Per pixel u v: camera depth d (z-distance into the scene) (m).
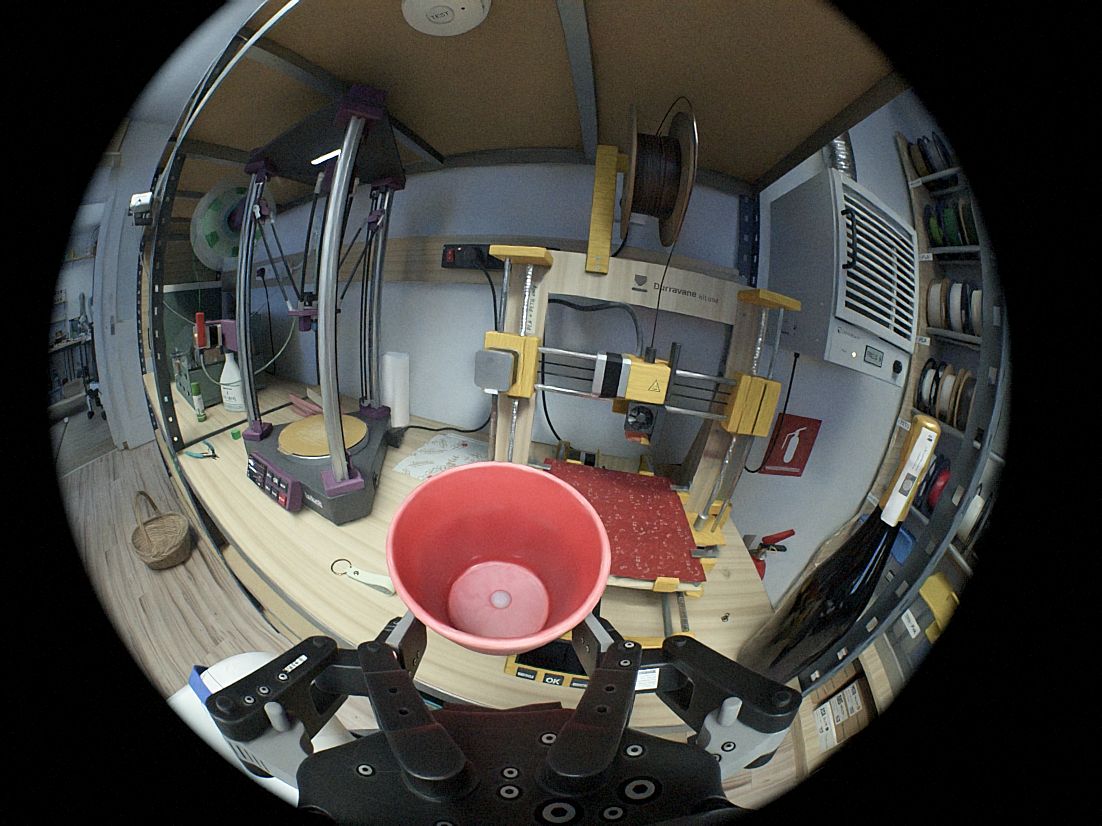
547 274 0.375
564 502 0.157
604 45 0.205
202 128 0.160
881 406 0.462
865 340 0.287
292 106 0.258
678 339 0.612
